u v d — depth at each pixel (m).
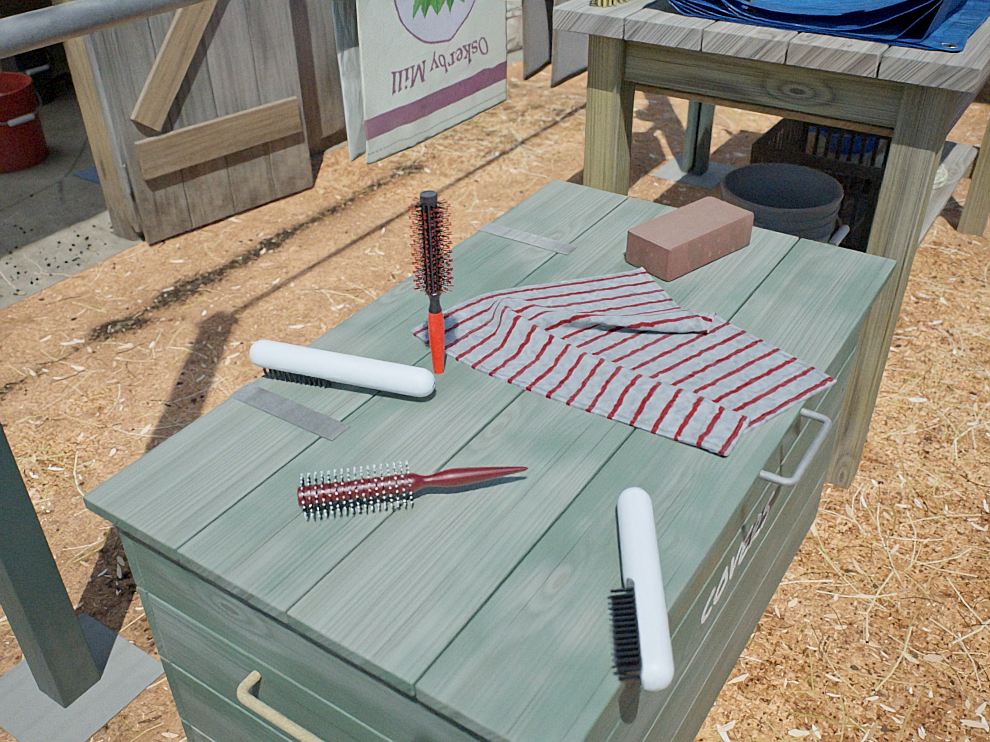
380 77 1.686
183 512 1.030
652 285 1.416
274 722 1.020
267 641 1.015
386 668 0.856
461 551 0.974
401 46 1.705
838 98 1.560
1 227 2.971
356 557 0.970
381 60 1.674
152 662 1.577
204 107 2.780
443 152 3.429
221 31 2.723
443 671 0.852
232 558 0.972
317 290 2.609
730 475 1.065
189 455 1.110
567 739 0.793
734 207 1.511
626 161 1.880
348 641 0.881
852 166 2.088
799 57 1.499
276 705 1.086
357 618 0.904
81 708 1.506
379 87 1.692
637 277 1.437
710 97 1.742
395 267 2.714
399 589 0.933
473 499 1.039
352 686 0.954
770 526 1.390
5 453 1.272
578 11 1.672
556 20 1.703
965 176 2.768
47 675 1.467
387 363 1.179
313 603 0.920
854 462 1.867
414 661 0.861
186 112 2.747
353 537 0.994
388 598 0.924
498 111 3.781
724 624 1.319
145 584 1.129
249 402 1.191
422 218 1.115
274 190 3.076
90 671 1.526
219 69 2.766
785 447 1.298
